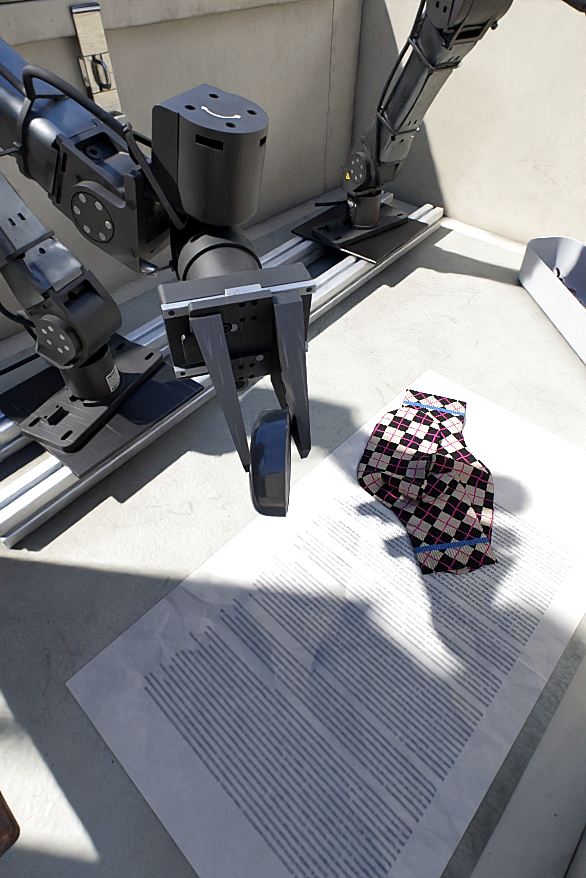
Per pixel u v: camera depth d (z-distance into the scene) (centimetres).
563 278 87.1
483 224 100.7
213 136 29.0
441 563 49.9
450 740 39.9
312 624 46.2
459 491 55.6
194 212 32.8
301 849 35.3
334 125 104.5
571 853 35.3
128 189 33.0
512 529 53.1
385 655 44.3
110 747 39.5
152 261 88.6
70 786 37.8
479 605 47.4
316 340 75.7
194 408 64.9
